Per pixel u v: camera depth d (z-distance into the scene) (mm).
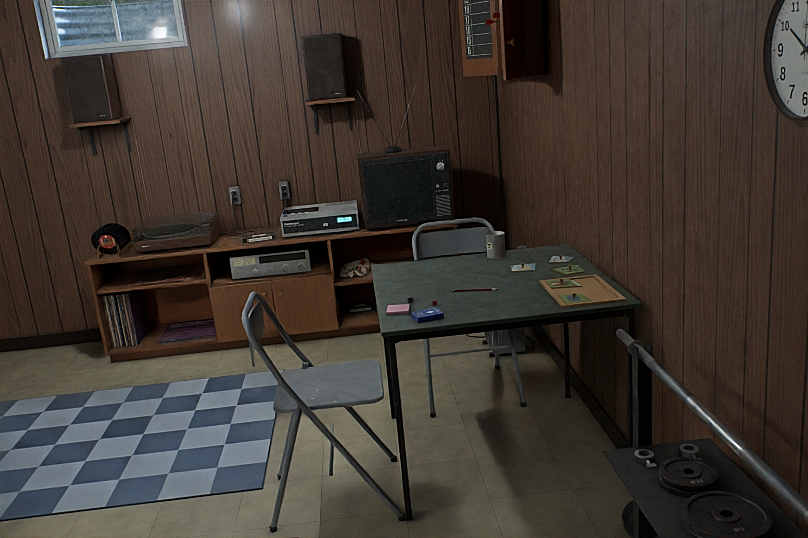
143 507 2900
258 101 4547
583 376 3411
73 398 3970
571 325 3520
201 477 3067
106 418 3694
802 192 1592
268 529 2687
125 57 4422
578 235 3251
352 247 4795
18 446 3486
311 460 3132
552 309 2515
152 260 4713
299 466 3094
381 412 3502
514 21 3278
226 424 3513
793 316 1676
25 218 4615
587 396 3345
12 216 4605
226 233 4631
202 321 4744
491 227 3638
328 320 4434
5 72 4390
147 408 3765
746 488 1831
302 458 3155
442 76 4596
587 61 2884
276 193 4699
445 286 2874
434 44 4544
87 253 4701
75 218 4639
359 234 4329
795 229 1632
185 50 4439
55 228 4645
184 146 4580
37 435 3580
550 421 3272
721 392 2065
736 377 1970
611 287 2654
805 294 1621
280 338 4495
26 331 4798
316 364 4139
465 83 4618
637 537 2152
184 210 4680
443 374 3856
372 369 2822
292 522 2716
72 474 3187
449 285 2882
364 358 4160
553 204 3606
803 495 1714
